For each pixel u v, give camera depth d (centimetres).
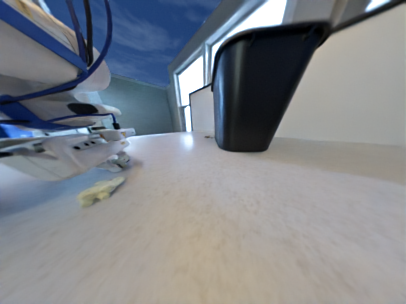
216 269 6.3
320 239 7.8
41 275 6.3
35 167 10.0
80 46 10.0
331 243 7.6
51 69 9.2
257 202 11.6
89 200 11.6
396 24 30.1
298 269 6.3
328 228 8.6
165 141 55.6
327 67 41.4
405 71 31.3
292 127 56.1
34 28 7.2
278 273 6.1
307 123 51.2
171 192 13.6
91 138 16.5
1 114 10.8
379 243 7.5
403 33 29.9
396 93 33.3
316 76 44.2
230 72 21.3
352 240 7.7
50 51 8.4
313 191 13.2
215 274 6.1
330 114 44.8
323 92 44.3
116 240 8.1
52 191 14.4
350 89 39.2
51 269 6.5
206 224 9.2
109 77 14.4
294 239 7.9
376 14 31.7
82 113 13.8
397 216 9.6
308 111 49.5
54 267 6.6
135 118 262.2
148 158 27.8
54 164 10.5
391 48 31.7
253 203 11.5
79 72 11.0
